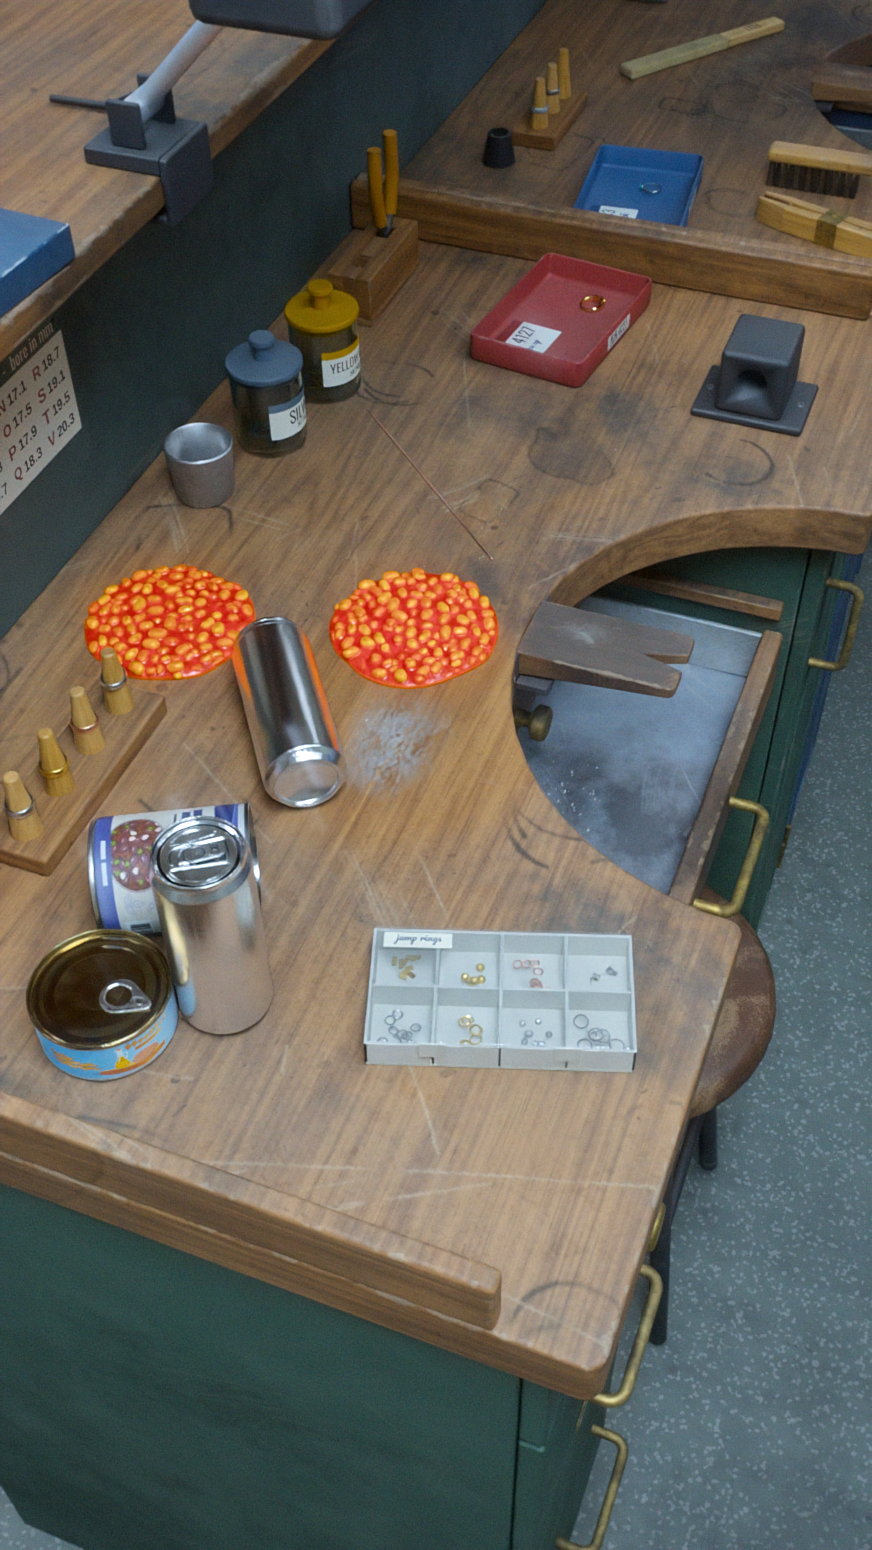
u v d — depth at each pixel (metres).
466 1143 0.888
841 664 1.479
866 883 2.214
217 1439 1.166
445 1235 0.850
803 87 1.842
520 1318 0.817
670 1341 1.763
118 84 1.094
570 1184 0.870
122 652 1.165
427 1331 0.840
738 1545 1.614
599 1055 0.906
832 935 2.152
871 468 1.324
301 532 1.273
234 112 1.068
